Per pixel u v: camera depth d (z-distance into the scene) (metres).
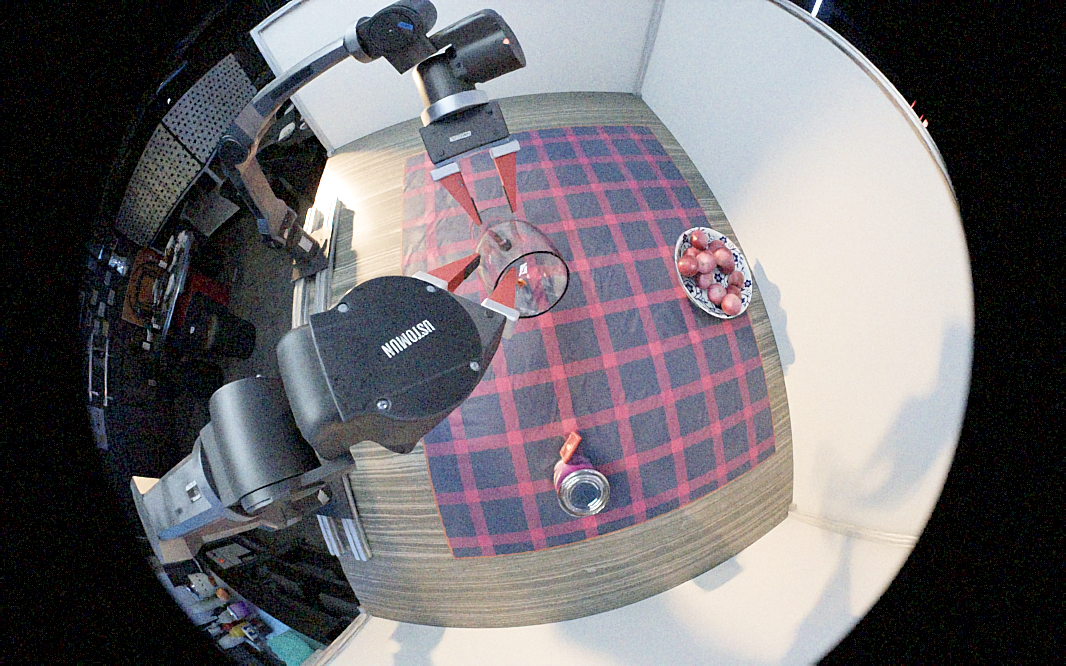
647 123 0.655
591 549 0.389
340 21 0.264
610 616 0.319
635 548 0.383
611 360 0.480
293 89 0.140
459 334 0.102
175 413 1.178
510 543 0.397
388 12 0.097
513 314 0.210
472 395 0.470
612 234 0.545
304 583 0.608
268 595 0.332
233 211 1.484
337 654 0.143
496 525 0.408
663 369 0.472
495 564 0.385
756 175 0.409
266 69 1.817
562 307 0.507
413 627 0.313
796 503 0.349
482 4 0.357
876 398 0.179
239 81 0.789
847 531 0.142
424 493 0.425
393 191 0.598
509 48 0.153
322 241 0.524
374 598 0.344
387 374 0.078
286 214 0.399
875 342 0.191
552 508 0.415
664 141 0.632
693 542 0.374
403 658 0.200
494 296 0.224
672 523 0.392
